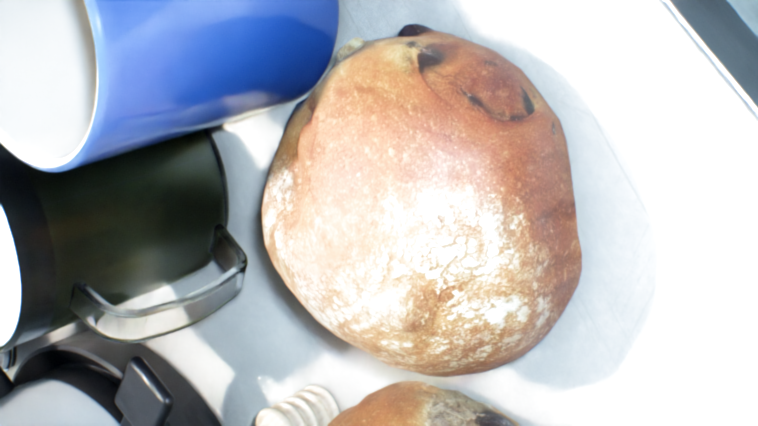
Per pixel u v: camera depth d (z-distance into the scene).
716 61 0.284
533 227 0.297
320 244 0.303
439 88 0.299
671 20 0.288
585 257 0.325
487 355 0.313
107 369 0.483
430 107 0.295
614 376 0.330
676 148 0.296
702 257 0.300
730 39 0.294
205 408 0.471
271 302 0.428
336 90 0.310
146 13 0.301
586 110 0.311
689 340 0.309
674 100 0.292
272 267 0.422
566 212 0.311
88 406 0.469
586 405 0.339
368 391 0.404
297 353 0.426
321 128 0.309
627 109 0.302
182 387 0.474
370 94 0.302
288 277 0.326
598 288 0.325
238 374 0.455
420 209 0.291
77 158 0.313
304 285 0.315
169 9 0.306
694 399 0.313
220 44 0.322
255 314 0.437
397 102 0.298
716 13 0.298
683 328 0.309
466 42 0.317
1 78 0.349
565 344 0.338
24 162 0.333
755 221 0.287
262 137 0.405
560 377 0.343
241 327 0.445
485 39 0.328
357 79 0.308
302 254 0.310
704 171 0.292
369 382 0.403
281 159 0.334
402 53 0.307
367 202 0.294
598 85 0.306
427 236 0.291
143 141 0.328
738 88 0.282
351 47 0.324
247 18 0.328
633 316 0.319
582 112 0.312
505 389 0.360
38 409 0.466
